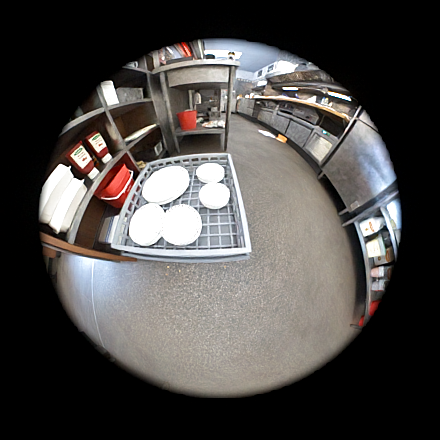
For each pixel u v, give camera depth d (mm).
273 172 767
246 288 378
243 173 720
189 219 309
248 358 166
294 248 465
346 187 430
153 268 392
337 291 286
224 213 381
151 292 334
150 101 283
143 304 293
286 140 1342
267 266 425
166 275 385
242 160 815
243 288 378
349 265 360
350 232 520
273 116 1286
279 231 512
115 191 293
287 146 1256
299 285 365
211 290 371
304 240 487
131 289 317
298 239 491
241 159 823
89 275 258
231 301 349
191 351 191
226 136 744
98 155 169
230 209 406
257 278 399
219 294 364
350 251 421
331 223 558
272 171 773
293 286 367
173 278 383
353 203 374
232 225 374
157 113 406
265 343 215
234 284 387
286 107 838
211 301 346
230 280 395
